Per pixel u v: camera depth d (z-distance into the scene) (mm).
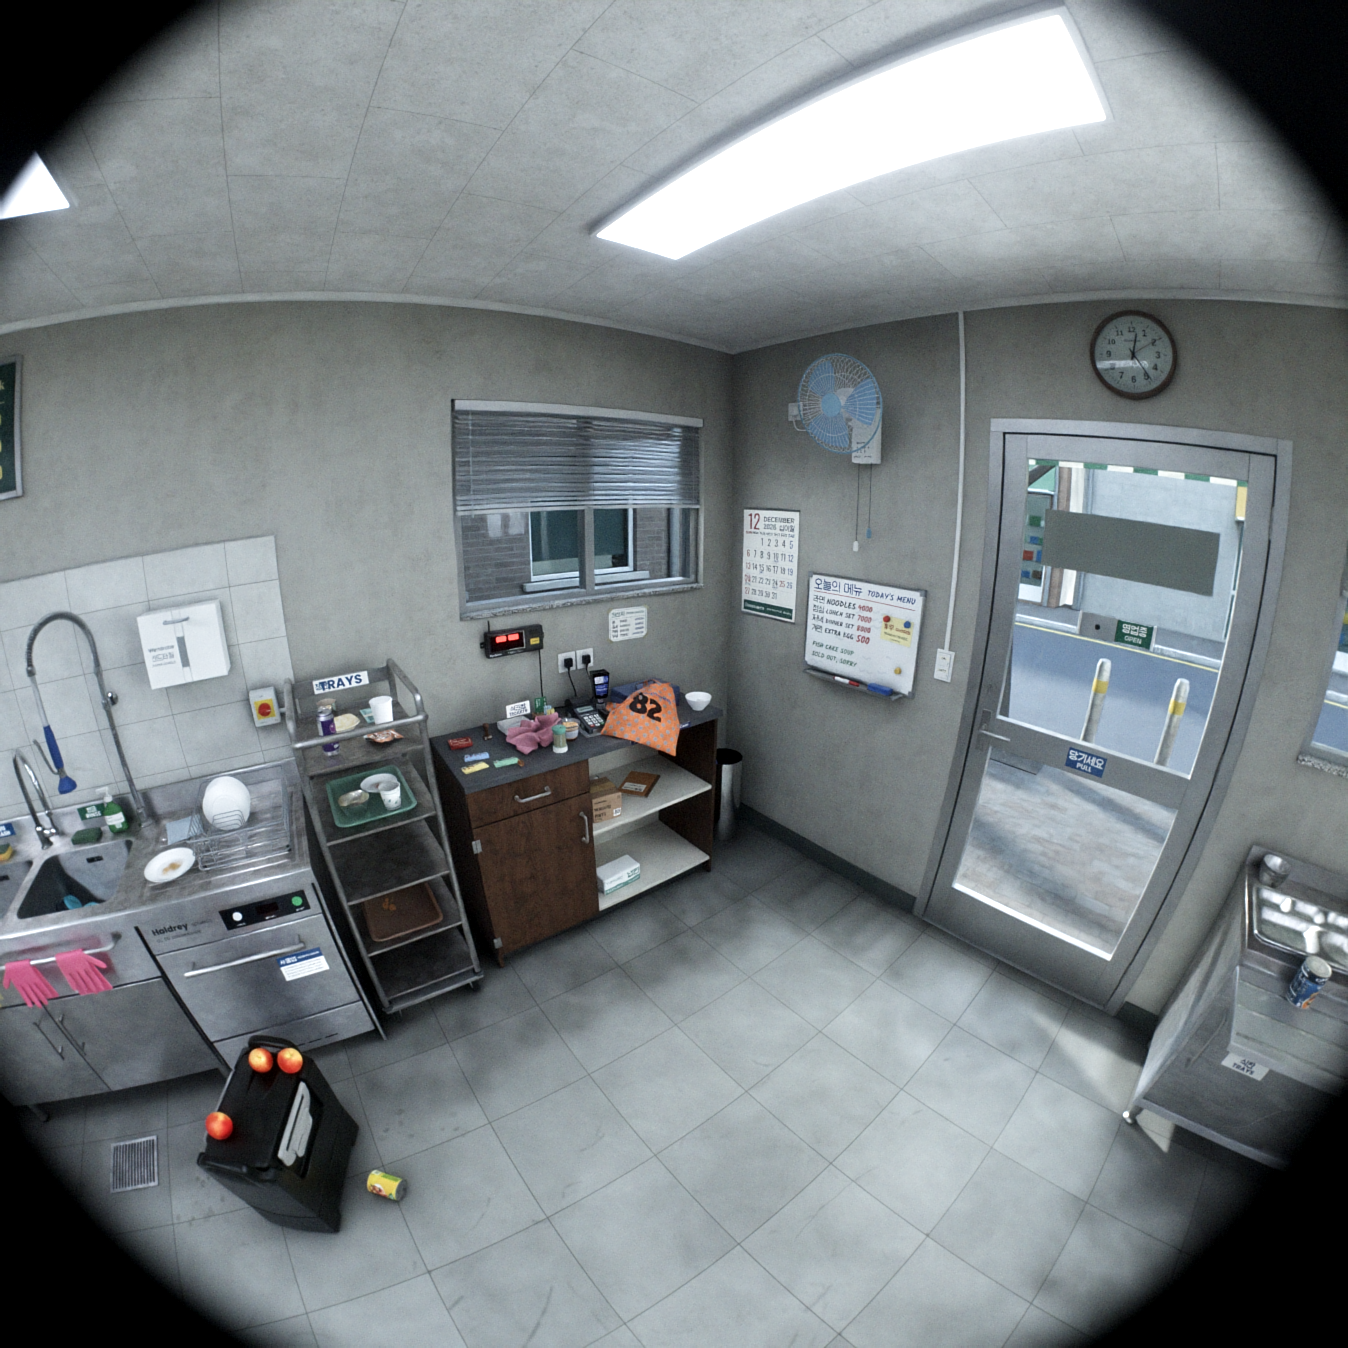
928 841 2245
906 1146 1223
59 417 981
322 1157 958
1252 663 1098
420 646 2050
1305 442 834
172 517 1346
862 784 2518
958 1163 1118
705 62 615
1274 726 1047
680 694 2688
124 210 609
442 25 461
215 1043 1167
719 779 2935
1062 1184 929
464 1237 941
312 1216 799
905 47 506
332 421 1630
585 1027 1794
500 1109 1407
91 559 1177
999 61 459
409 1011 1767
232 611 1550
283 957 1313
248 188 749
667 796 2513
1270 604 1027
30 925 774
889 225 1180
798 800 2884
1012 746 1885
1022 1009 1673
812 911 2437
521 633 2276
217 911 1166
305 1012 1376
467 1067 1558
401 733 1634
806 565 2583
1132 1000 1442
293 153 689
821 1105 1430
